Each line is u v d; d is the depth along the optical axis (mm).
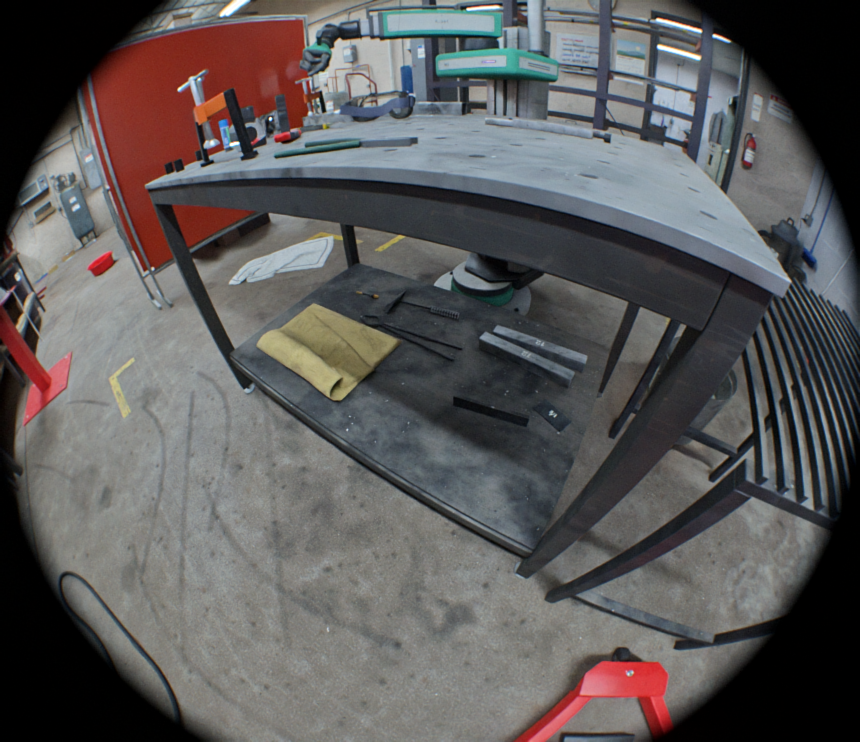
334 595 703
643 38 1794
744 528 672
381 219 281
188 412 1147
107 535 722
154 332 1582
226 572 719
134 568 665
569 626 609
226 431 1083
